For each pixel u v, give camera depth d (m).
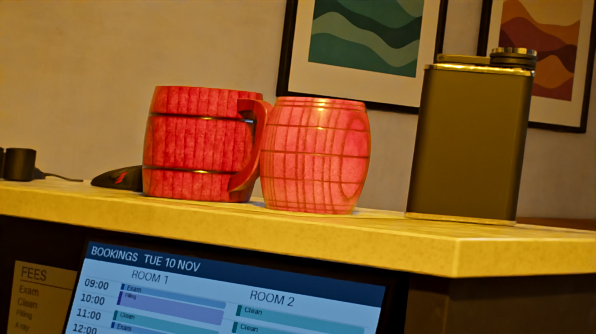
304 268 0.974
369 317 0.920
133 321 1.084
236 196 1.000
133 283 1.096
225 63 2.616
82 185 1.188
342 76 2.868
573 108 3.581
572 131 3.581
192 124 0.982
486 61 0.948
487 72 0.938
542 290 0.817
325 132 0.907
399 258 0.758
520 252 0.777
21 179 1.170
